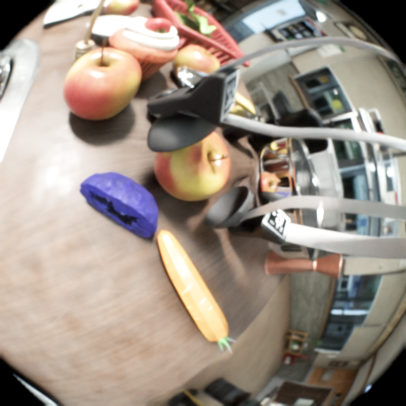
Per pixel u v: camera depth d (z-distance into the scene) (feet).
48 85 0.208
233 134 0.640
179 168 0.307
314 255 0.459
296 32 2.332
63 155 0.275
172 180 0.327
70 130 0.283
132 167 0.395
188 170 0.307
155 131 0.221
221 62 0.699
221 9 3.875
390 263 2.655
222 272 0.562
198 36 0.419
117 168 0.368
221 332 0.400
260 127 0.167
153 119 0.447
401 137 1.493
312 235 0.249
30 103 0.180
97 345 0.244
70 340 0.200
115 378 0.224
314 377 4.390
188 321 0.440
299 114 0.531
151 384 0.284
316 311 6.090
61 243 0.259
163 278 0.414
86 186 0.230
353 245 0.176
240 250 0.643
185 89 0.192
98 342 0.250
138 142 0.411
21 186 0.197
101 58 0.173
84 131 0.309
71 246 0.275
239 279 0.623
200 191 0.345
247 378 4.373
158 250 0.417
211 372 3.121
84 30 0.213
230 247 0.604
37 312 0.167
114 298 0.317
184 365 0.389
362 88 2.118
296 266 0.653
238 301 0.608
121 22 0.291
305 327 6.718
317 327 5.983
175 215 0.466
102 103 0.233
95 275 0.300
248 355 4.403
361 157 3.552
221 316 0.414
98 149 0.336
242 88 0.922
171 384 0.328
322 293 5.784
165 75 0.493
